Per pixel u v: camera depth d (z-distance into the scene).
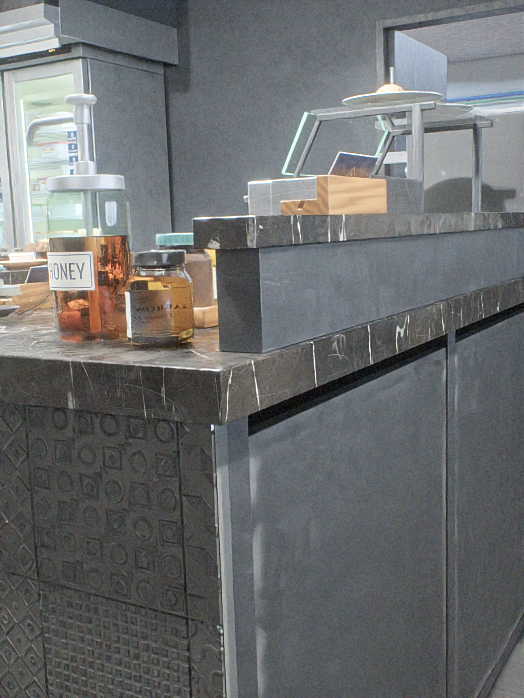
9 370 0.833
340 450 1.002
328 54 4.652
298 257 0.836
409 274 1.114
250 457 0.817
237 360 0.748
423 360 1.248
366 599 1.096
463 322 1.305
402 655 1.229
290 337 0.829
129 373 0.753
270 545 0.861
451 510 1.398
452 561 1.417
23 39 4.346
